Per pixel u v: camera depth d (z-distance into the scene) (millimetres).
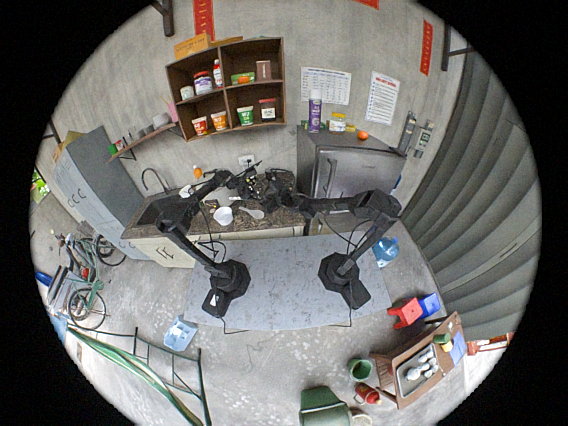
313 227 842
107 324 600
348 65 513
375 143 592
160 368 541
